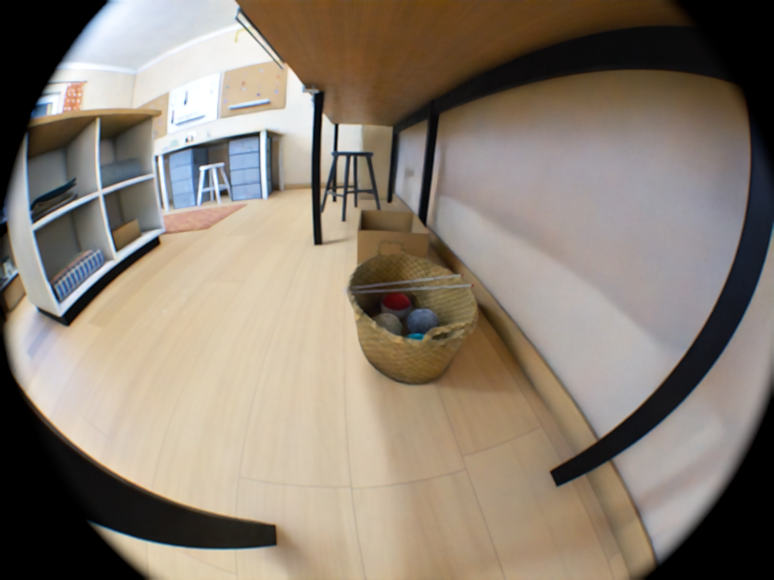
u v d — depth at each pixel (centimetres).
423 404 39.8
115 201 67.9
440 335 57.1
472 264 76.3
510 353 52.5
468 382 44.7
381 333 36.4
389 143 187.6
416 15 21.7
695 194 9.6
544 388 38.8
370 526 18.5
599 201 27.9
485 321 64.0
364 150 187.3
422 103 87.2
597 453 16.6
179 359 37.4
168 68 115.5
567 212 35.9
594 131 25.0
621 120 18.6
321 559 12.1
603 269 28.4
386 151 191.0
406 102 88.2
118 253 60.6
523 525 16.1
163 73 116.0
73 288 27.0
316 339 52.9
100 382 18.8
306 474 24.9
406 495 23.7
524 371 46.3
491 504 21.0
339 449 30.1
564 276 37.8
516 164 49.4
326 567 10.9
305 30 25.0
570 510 15.5
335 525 17.9
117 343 31.6
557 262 39.6
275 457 26.2
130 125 50.1
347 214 157.7
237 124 204.9
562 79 27.1
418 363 38.7
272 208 169.4
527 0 11.0
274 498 19.6
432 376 43.0
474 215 73.4
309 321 58.3
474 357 51.4
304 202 190.8
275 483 22.0
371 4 18.7
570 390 32.9
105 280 48.9
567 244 36.7
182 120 166.4
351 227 131.4
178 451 19.4
